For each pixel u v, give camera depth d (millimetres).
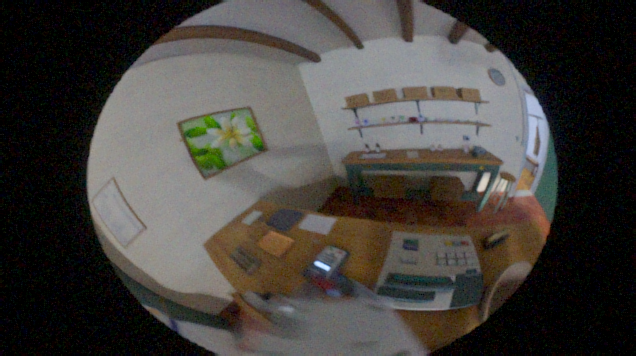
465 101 755
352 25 464
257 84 970
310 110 1725
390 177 1746
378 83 1177
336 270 384
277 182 1330
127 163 227
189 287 403
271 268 448
